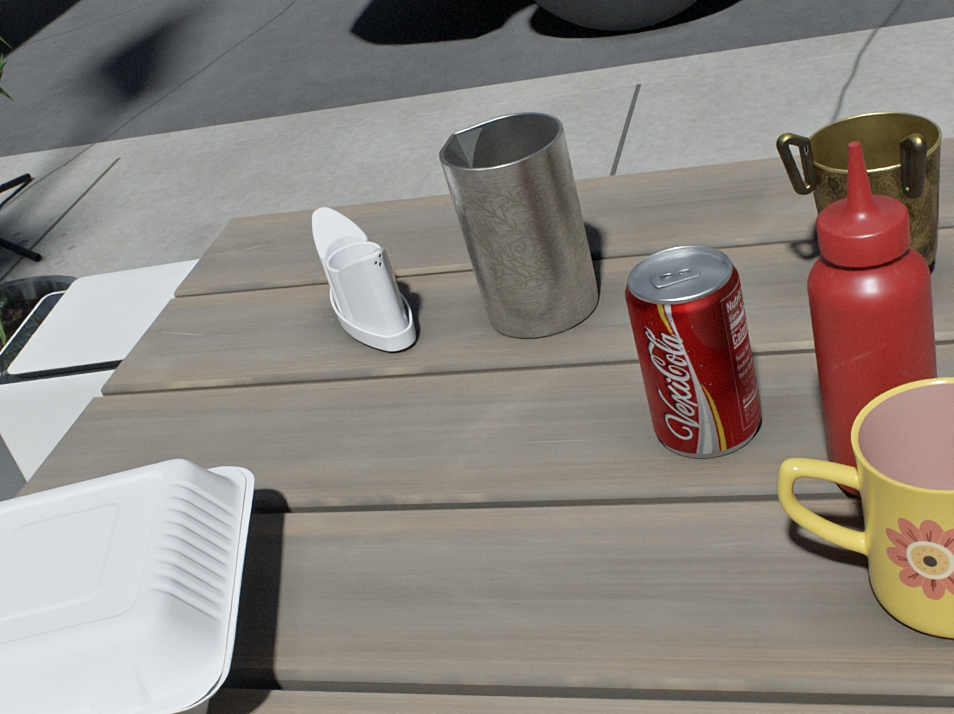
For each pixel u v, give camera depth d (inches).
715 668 25.74
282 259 46.26
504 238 35.77
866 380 26.68
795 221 39.64
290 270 45.36
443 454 34.01
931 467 26.27
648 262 30.68
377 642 28.72
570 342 37.04
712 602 27.25
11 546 29.80
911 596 24.58
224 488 31.34
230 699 28.35
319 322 41.68
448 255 43.38
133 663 26.34
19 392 69.31
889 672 24.62
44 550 29.35
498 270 36.53
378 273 37.49
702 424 30.47
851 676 24.76
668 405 30.55
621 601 27.93
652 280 29.79
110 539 29.10
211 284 45.97
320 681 28.38
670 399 30.38
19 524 30.57
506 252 36.04
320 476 34.54
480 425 34.70
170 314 44.78
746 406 30.62
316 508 33.78
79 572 28.32
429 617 28.98
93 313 72.24
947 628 24.53
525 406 34.93
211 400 39.25
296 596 30.69
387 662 28.12
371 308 38.35
